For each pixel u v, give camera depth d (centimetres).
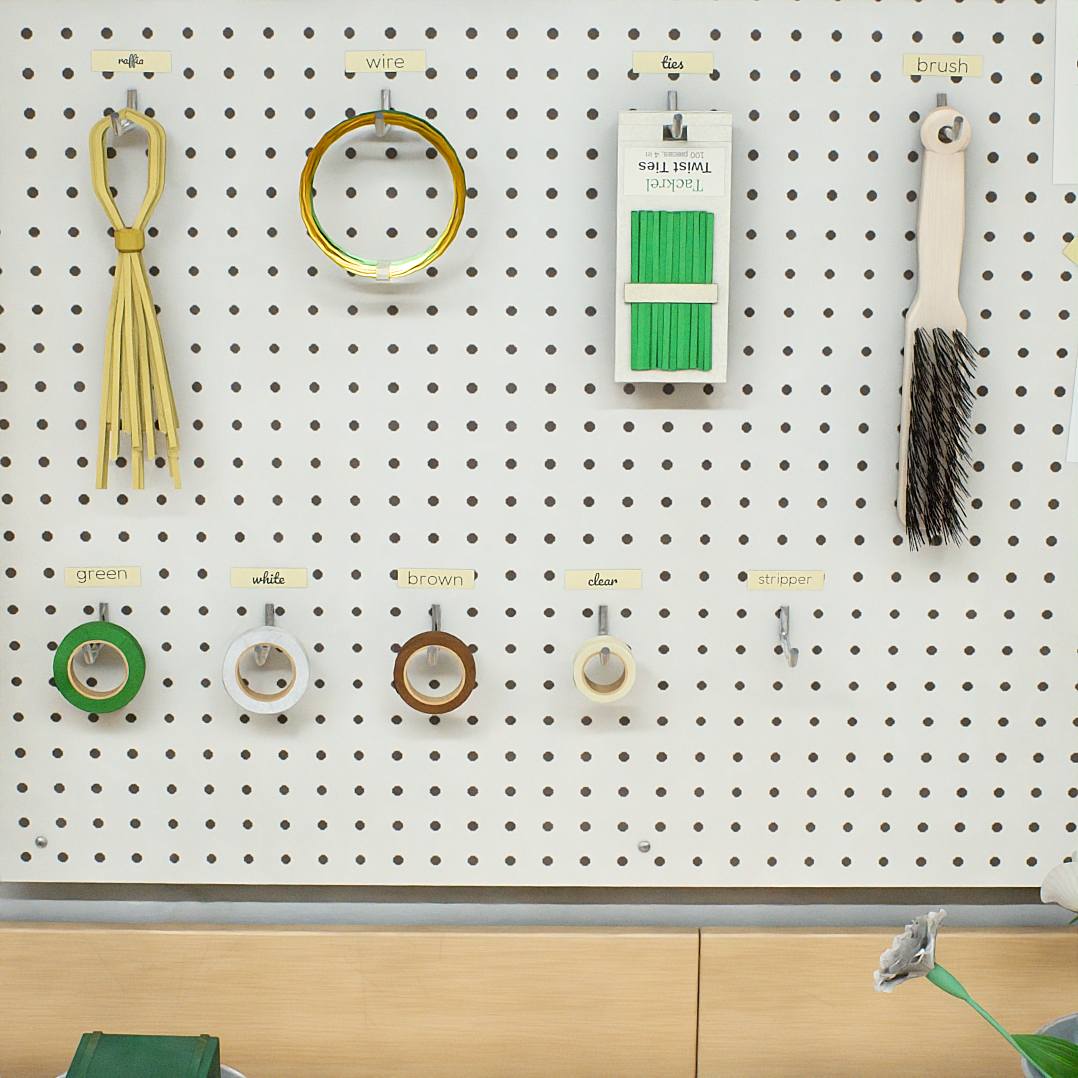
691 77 183.1
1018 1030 203.3
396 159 184.6
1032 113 183.6
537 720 195.5
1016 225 185.7
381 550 192.1
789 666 187.0
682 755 196.2
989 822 197.6
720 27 182.2
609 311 187.4
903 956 173.4
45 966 202.0
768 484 190.7
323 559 192.3
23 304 187.4
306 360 188.4
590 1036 203.4
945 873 198.7
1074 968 201.9
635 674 188.7
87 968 202.0
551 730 195.7
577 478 190.7
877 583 192.7
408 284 187.0
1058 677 194.6
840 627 193.6
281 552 192.2
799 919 203.6
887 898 203.2
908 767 196.5
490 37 182.4
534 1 181.7
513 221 185.8
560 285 187.0
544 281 186.9
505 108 183.7
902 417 188.0
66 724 195.7
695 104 183.6
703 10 181.8
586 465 190.4
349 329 187.8
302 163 184.7
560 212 185.6
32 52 182.7
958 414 186.2
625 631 193.7
